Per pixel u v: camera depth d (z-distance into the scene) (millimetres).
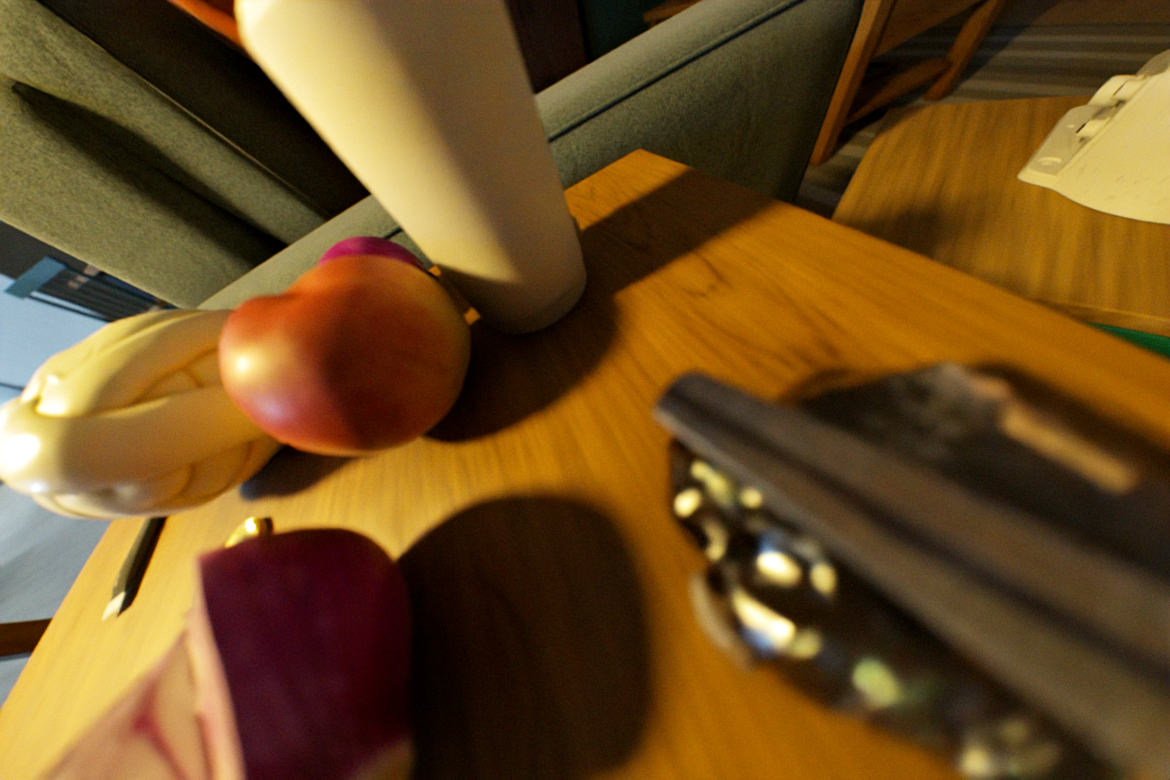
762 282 110
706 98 241
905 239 276
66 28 188
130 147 237
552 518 89
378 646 56
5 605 1208
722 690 58
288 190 301
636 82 229
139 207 251
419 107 65
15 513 1835
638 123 240
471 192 82
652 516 80
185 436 103
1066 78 765
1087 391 62
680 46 226
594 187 206
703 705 58
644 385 104
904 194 305
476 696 71
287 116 324
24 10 175
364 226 243
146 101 223
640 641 66
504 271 106
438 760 66
